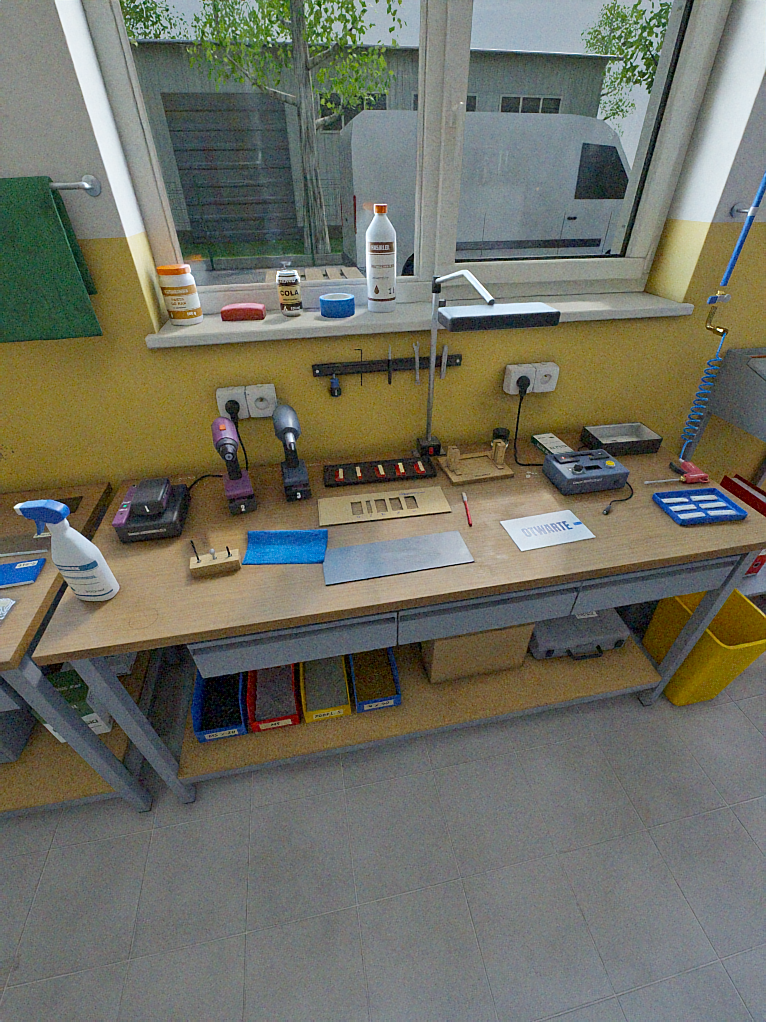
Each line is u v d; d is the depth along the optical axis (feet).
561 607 3.742
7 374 3.713
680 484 4.274
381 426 4.720
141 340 3.764
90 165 3.026
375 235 3.847
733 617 5.208
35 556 3.530
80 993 3.507
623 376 4.925
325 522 3.820
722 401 5.115
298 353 4.090
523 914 3.897
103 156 3.035
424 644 5.051
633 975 3.568
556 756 4.994
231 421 3.814
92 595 3.089
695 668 4.974
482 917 3.885
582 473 4.066
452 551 3.515
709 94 3.909
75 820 4.513
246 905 3.967
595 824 4.450
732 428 5.731
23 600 3.151
